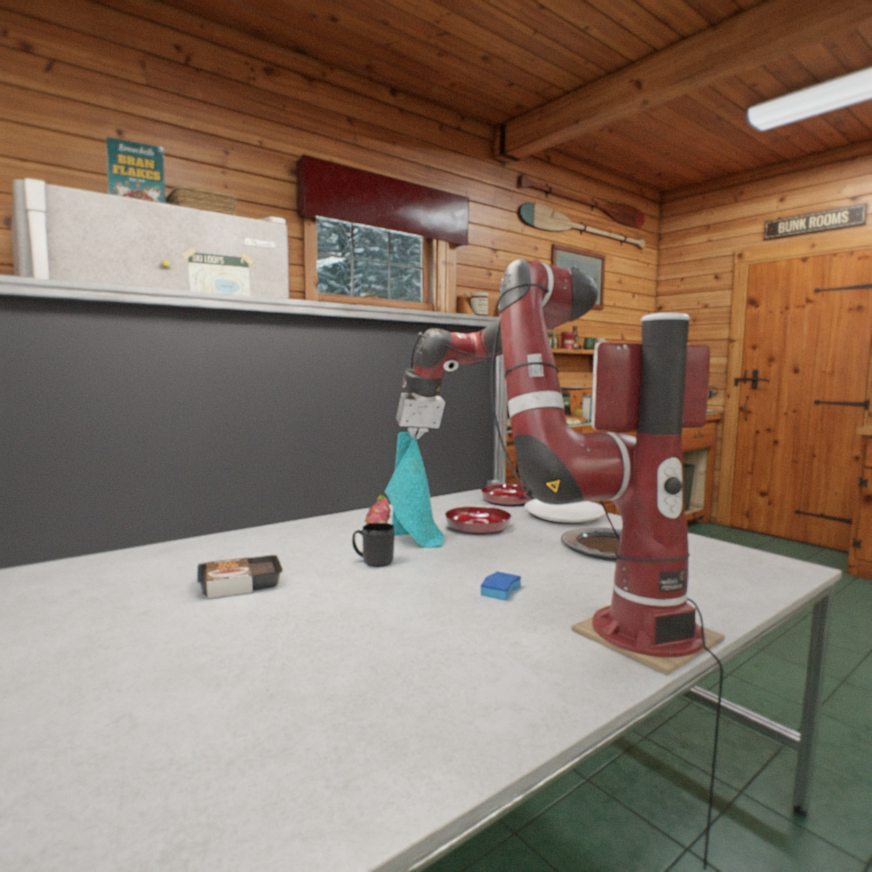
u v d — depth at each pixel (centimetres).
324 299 294.0
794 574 141.1
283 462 182.8
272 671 94.3
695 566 146.6
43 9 201.1
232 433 171.6
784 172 388.0
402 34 245.0
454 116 320.2
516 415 105.9
